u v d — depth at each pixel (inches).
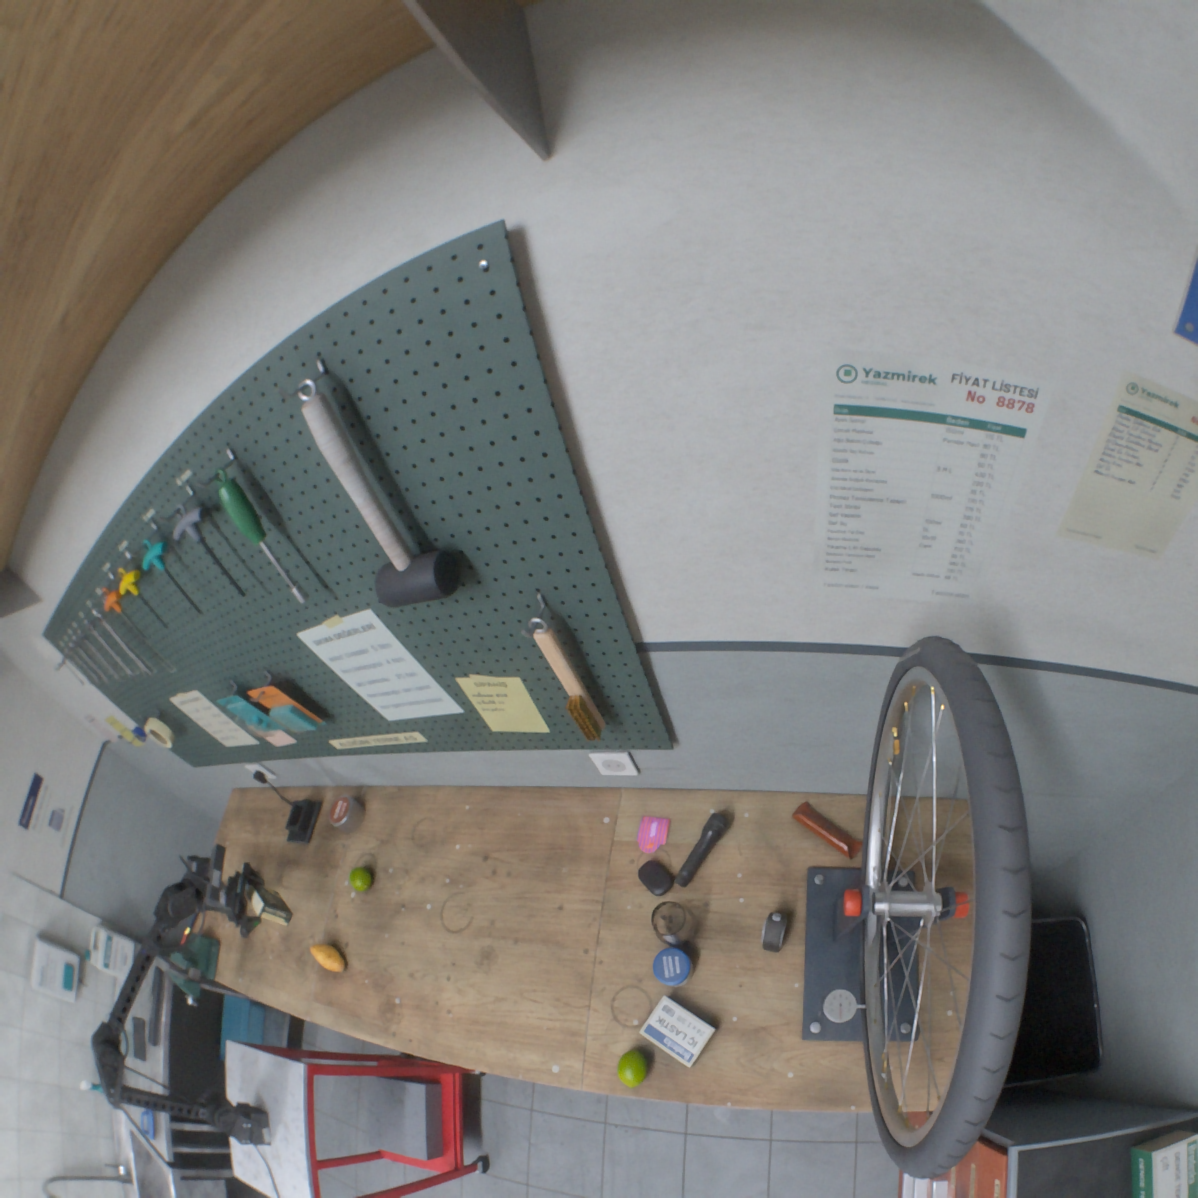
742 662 28.16
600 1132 62.16
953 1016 35.85
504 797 43.54
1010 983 11.24
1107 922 46.91
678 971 35.81
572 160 4.74
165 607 15.69
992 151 4.22
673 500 18.34
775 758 38.24
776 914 36.68
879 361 12.53
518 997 36.65
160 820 44.90
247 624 20.07
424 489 15.46
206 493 10.63
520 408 13.05
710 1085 34.28
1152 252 5.74
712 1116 63.29
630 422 14.90
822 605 23.83
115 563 9.74
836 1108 33.52
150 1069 28.51
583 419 14.57
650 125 3.97
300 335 6.59
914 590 22.37
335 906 39.42
